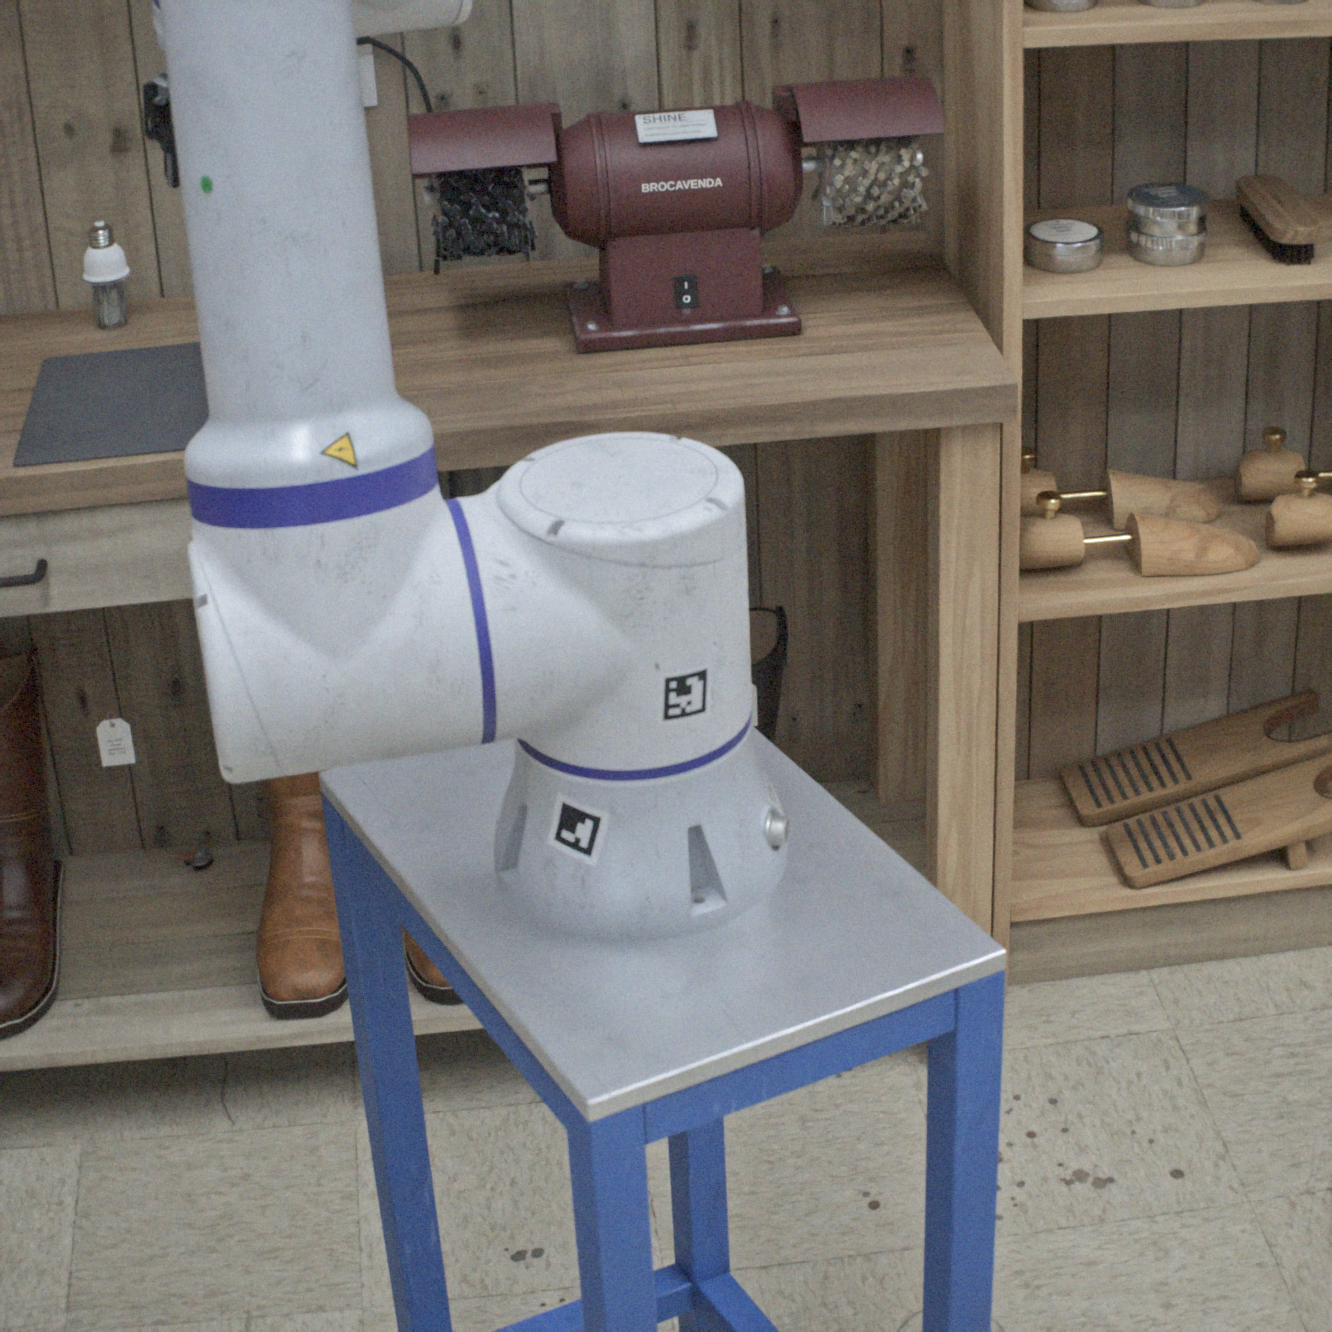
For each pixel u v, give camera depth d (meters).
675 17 2.703
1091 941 2.994
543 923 1.750
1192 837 2.973
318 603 1.593
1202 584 2.775
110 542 2.437
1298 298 2.614
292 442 1.575
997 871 2.906
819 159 2.563
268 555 1.587
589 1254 1.663
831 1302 2.567
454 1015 2.776
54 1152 2.811
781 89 2.562
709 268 2.550
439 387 2.507
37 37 2.626
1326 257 2.669
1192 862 2.942
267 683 1.598
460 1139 2.814
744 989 1.678
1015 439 2.651
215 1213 2.718
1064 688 3.116
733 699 1.707
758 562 3.028
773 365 2.515
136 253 2.756
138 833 3.103
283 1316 2.576
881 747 3.065
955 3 2.636
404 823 1.866
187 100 1.536
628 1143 1.615
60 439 2.441
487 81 2.712
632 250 2.534
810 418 2.451
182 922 2.945
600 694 1.661
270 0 1.505
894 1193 2.706
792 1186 2.724
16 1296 2.606
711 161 2.494
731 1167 2.756
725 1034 1.638
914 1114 2.818
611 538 1.612
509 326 2.632
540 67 2.712
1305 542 2.812
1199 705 3.150
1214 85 2.768
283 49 1.516
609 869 1.716
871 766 3.130
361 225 1.577
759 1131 2.806
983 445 2.516
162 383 2.545
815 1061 1.664
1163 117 2.781
